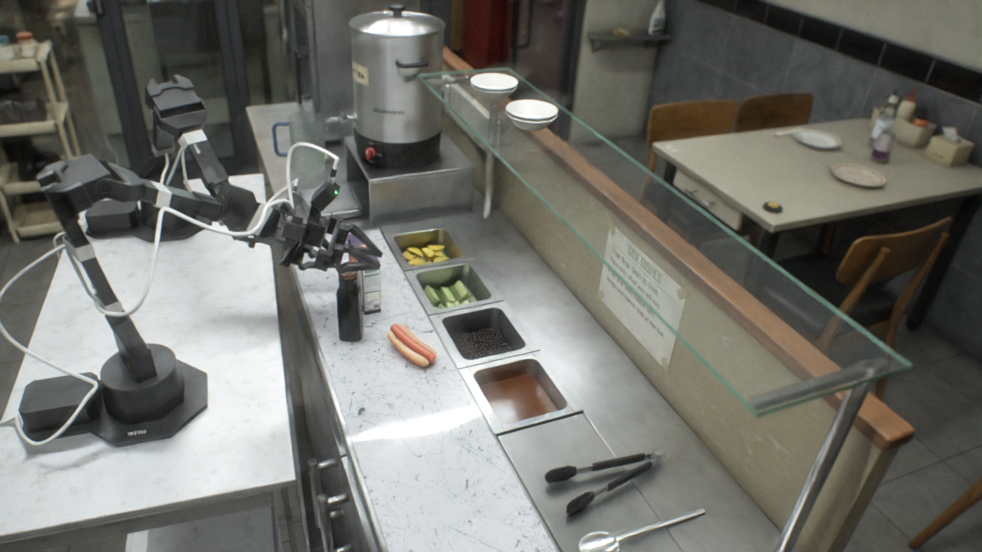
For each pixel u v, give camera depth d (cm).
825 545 100.3
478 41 571.3
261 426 118.7
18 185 316.1
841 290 246.4
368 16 175.0
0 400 242.6
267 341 137.8
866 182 256.4
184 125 141.5
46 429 113.8
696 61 422.4
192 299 148.2
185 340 136.7
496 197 195.6
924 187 256.5
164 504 104.3
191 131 142.4
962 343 295.0
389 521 106.1
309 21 208.2
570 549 103.9
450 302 163.6
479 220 188.0
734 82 395.6
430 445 119.5
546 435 123.2
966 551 210.7
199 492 106.5
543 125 135.6
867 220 329.0
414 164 184.7
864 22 313.6
